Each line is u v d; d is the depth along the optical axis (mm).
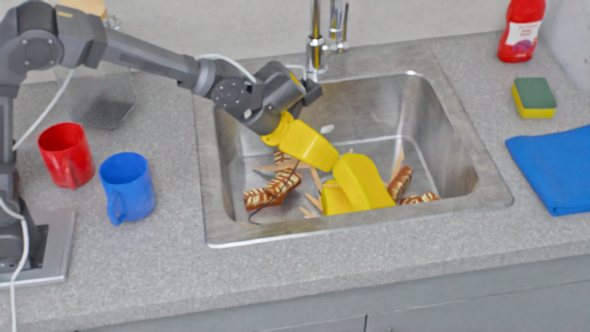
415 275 1077
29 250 1041
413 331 1276
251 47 1462
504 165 1214
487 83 1391
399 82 1438
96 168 1234
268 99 1009
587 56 1345
